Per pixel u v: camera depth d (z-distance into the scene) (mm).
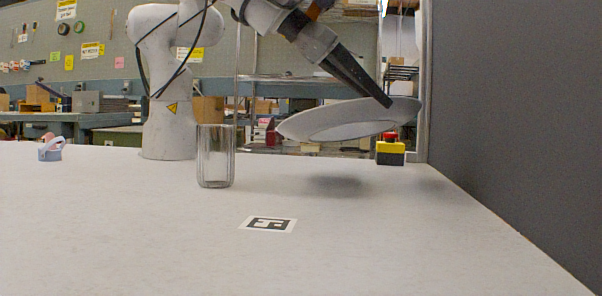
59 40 3163
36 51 3213
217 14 997
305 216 519
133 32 917
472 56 686
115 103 2857
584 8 298
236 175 800
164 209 514
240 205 561
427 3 1059
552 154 377
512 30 489
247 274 327
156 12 922
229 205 558
